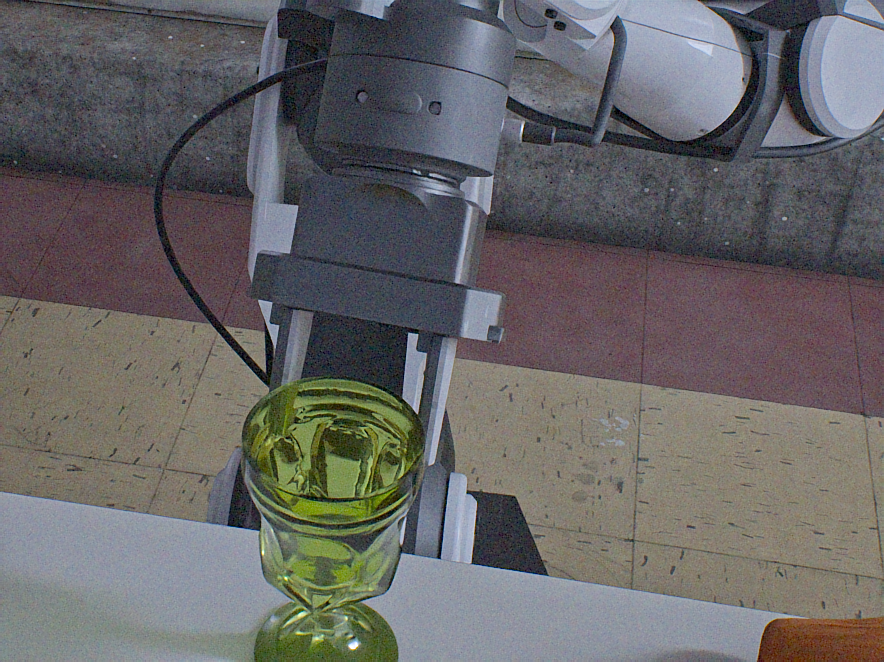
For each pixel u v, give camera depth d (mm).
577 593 862
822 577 2029
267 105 1170
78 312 2412
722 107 887
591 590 864
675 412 2268
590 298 2473
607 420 2251
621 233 2570
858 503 2135
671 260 2557
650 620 848
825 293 2499
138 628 835
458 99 751
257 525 1196
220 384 2290
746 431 2241
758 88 887
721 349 2383
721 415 2266
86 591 854
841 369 2354
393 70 749
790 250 2530
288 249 1160
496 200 2575
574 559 2040
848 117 903
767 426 2250
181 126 2606
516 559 1808
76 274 2487
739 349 2384
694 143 930
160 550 878
